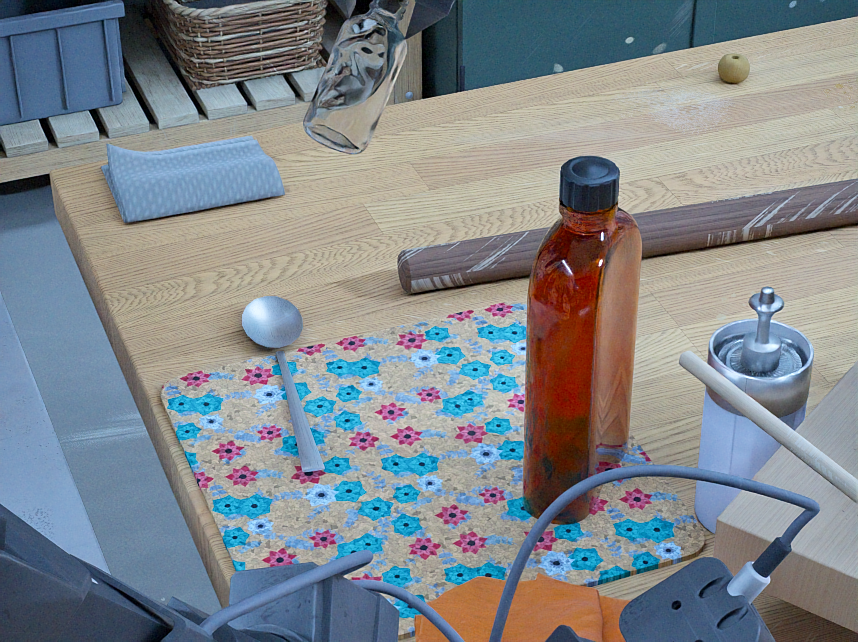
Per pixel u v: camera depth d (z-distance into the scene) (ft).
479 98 5.038
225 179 4.613
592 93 5.057
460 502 3.696
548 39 9.482
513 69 9.503
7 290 8.994
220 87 9.575
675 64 5.187
